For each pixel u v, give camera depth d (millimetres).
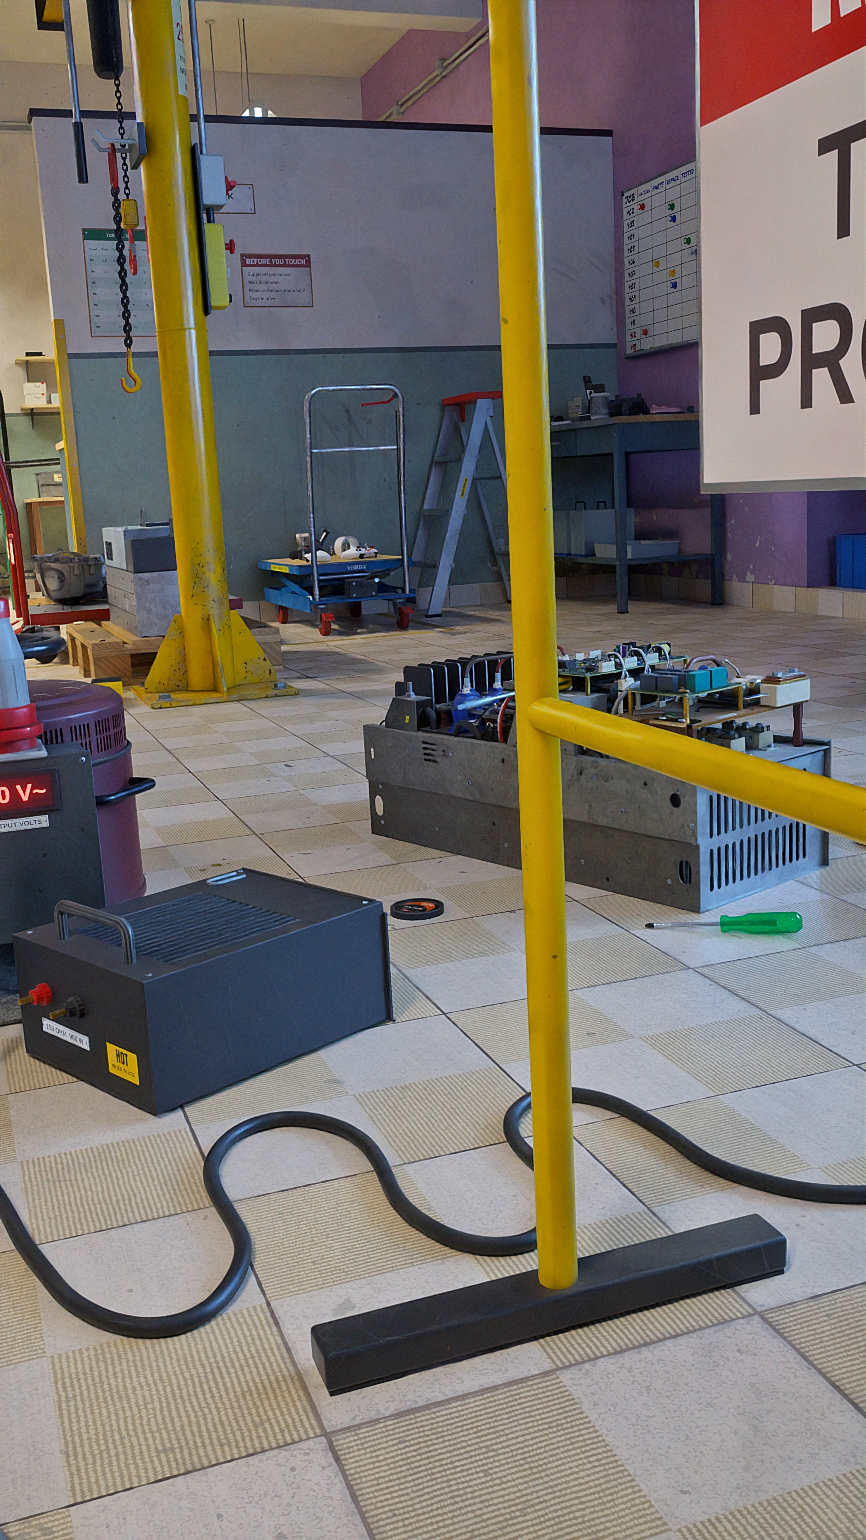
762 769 619
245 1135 1235
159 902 1500
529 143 783
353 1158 1190
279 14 7352
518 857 2045
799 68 542
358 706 3684
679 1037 1409
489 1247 1023
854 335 530
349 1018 1444
